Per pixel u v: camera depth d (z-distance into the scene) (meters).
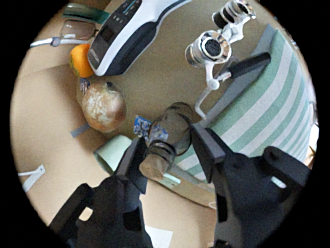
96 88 0.112
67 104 0.214
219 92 0.101
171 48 0.095
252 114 0.085
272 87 0.056
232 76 0.065
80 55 0.079
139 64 0.118
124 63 0.098
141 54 0.110
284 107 0.053
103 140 0.250
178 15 0.066
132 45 0.076
